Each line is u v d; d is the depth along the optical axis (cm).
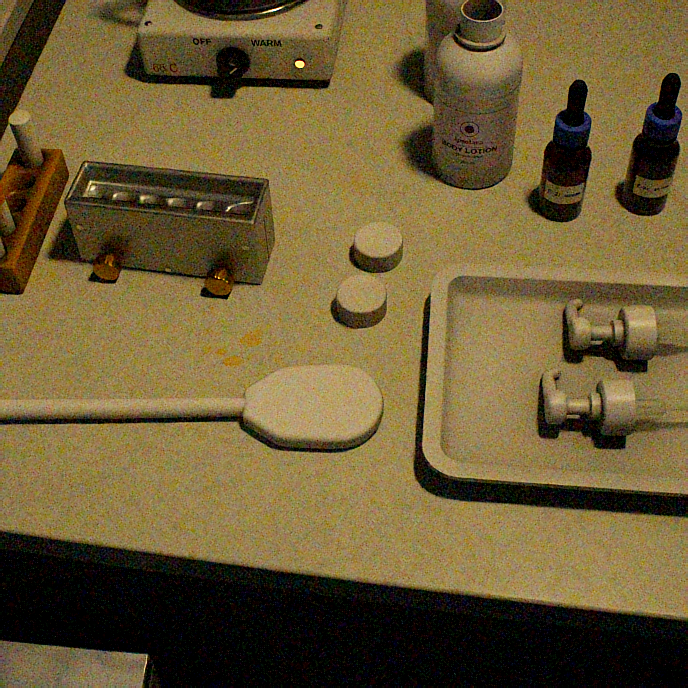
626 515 62.2
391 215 79.7
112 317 77.6
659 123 70.0
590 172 79.4
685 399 65.8
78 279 80.4
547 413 64.5
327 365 70.6
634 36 88.1
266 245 76.9
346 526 64.7
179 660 82.8
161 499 67.8
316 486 66.7
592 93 84.6
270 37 86.3
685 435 64.3
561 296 71.6
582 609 59.3
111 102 92.5
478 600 61.1
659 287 69.5
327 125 86.7
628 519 62.0
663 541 60.8
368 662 74.8
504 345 70.5
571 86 69.2
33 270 81.7
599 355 68.9
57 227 84.1
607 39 88.4
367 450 67.7
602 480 61.5
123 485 68.8
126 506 67.9
